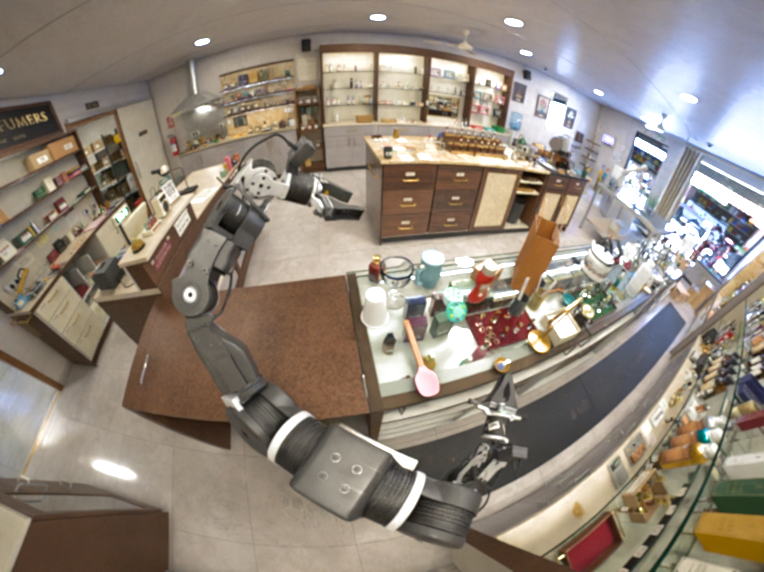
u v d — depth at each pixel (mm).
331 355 737
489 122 4128
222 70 2561
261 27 1752
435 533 169
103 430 844
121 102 1680
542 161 2396
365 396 644
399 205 2219
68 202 1184
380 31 2638
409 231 2454
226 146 3195
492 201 2368
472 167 2047
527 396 1374
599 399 1226
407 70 3263
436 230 2509
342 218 430
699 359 734
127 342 1487
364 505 201
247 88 2941
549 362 904
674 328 1542
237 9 1059
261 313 841
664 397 687
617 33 621
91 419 855
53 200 971
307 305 877
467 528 179
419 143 2363
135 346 1479
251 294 905
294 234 2676
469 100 3600
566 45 1309
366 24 2227
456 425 1285
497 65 3015
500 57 3082
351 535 787
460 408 964
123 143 2044
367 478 221
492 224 2597
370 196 2696
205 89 2687
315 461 233
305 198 400
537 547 392
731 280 1032
